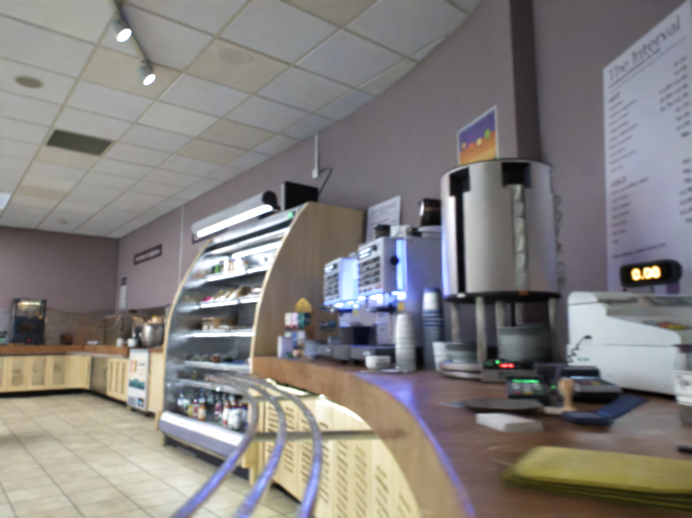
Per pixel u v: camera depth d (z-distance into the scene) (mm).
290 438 1465
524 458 500
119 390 7598
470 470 502
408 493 1293
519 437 668
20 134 5179
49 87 4209
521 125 2540
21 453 4553
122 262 10277
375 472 1736
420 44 3593
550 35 2496
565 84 2370
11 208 8136
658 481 411
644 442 636
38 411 7155
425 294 2122
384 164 4207
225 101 4461
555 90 2444
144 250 9230
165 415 4799
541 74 2559
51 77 4047
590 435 681
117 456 4436
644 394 1172
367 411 1566
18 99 4420
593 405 983
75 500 3235
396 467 1451
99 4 3161
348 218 4286
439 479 553
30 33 3460
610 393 1007
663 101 1750
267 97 4386
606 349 1274
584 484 414
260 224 4617
